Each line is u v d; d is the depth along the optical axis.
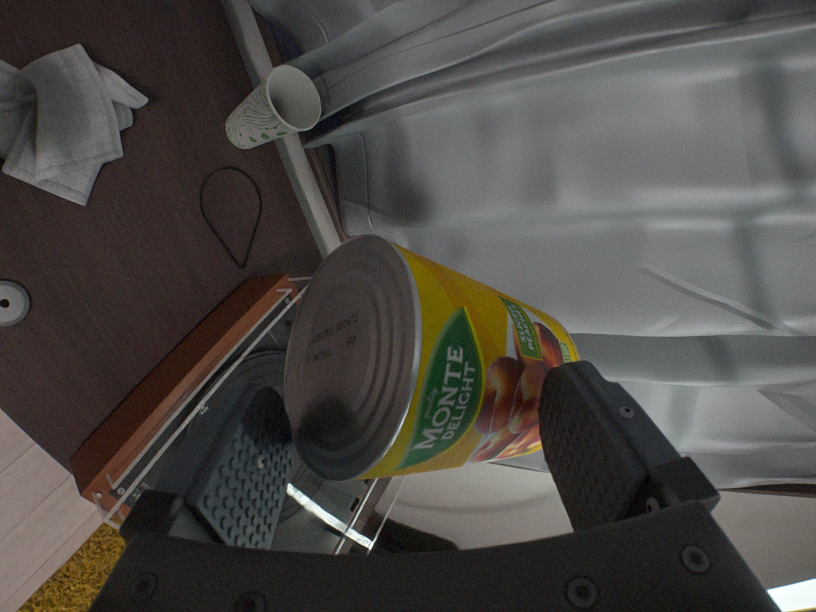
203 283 0.349
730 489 0.453
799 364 0.294
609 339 0.459
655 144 0.287
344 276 0.108
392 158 0.448
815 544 0.426
